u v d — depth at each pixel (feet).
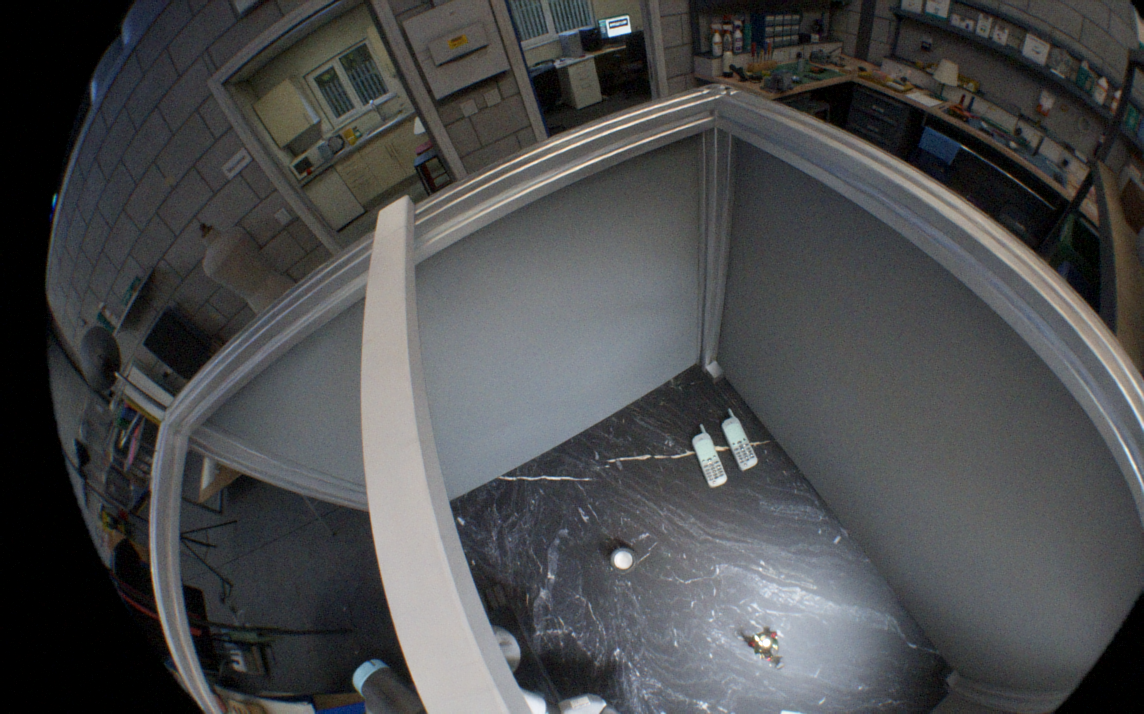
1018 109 3.869
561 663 1.632
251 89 6.855
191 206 2.851
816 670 1.329
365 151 10.590
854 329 1.214
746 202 1.493
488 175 0.988
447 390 1.607
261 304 4.029
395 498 0.351
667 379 2.949
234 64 2.240
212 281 3.790
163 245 2.630
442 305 1.269
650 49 6.262
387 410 0.439
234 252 3.319
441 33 3.918
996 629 0.613
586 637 1.755
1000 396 0.653
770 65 6.683
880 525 1.498
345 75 9.411
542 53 13.331
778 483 2.262
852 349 1.272
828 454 1.802
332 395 1.203
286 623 2.896
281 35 2.574
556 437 2.628
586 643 1.725
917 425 1.042
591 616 1.855
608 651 1.676
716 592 1.856
